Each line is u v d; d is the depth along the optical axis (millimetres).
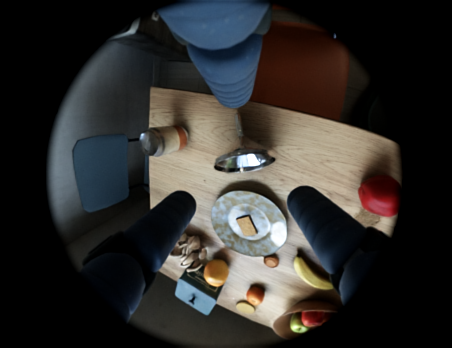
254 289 486
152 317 654
